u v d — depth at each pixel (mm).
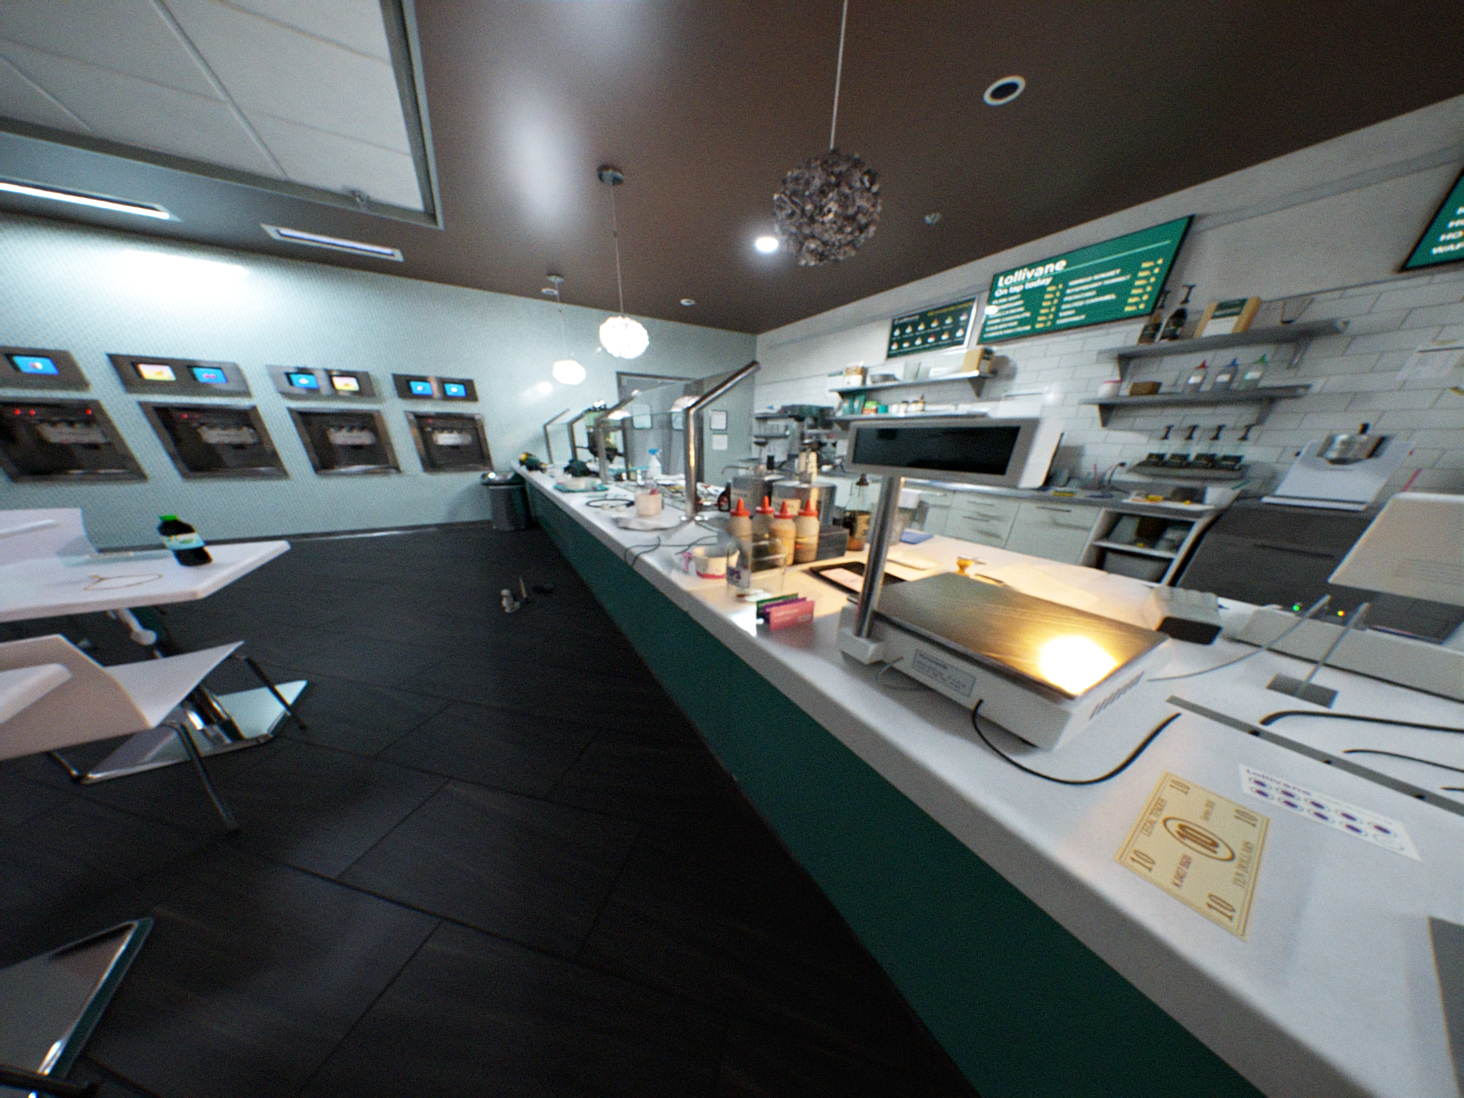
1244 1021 232
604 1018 707
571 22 1275
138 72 1539
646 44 1343
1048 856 310
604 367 4427
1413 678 523
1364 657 551
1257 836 326
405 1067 649
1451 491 1656
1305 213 1797
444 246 2823
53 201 2337
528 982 752
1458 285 1560
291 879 918
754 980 760
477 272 3271
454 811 1089
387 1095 621
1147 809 349
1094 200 2167
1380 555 545
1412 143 1576
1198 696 508
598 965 778
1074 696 367
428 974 761
